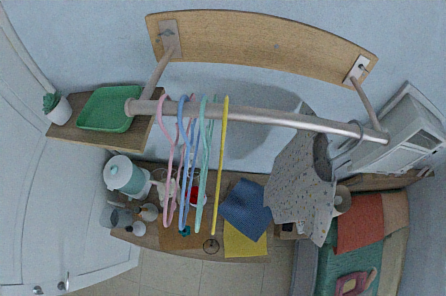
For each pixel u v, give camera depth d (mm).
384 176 554
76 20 184
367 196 887
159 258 1225
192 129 247
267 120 168
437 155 339
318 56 221
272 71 296
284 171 411
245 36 222
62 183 494
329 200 205
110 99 359
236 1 181
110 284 1022
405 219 665
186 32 226
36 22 142
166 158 835
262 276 1127
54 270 320
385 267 562
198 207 216
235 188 812
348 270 683
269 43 225
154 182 626
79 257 512
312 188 251
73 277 417
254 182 829
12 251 151
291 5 166
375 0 88
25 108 287
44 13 134
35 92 317
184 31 224
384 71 193
